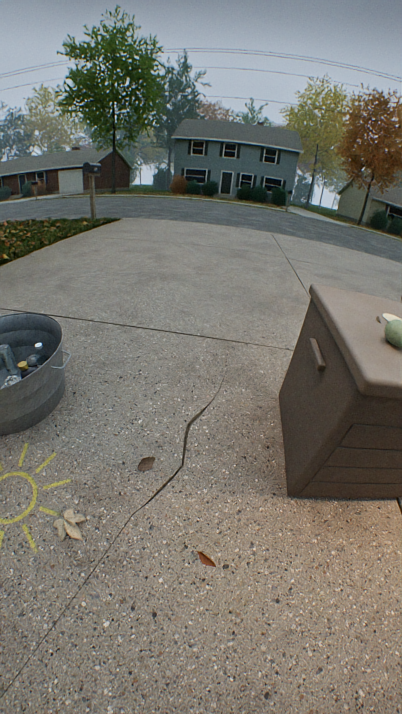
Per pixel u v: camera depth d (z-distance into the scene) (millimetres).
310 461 638
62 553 537
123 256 2762
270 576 547
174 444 897
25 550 517
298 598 494
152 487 750
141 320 1601
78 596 456
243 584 529
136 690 307
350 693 295
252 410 1068
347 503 727
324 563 570
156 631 419
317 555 591
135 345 1376
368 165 15282
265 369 1306
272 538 638
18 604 403
